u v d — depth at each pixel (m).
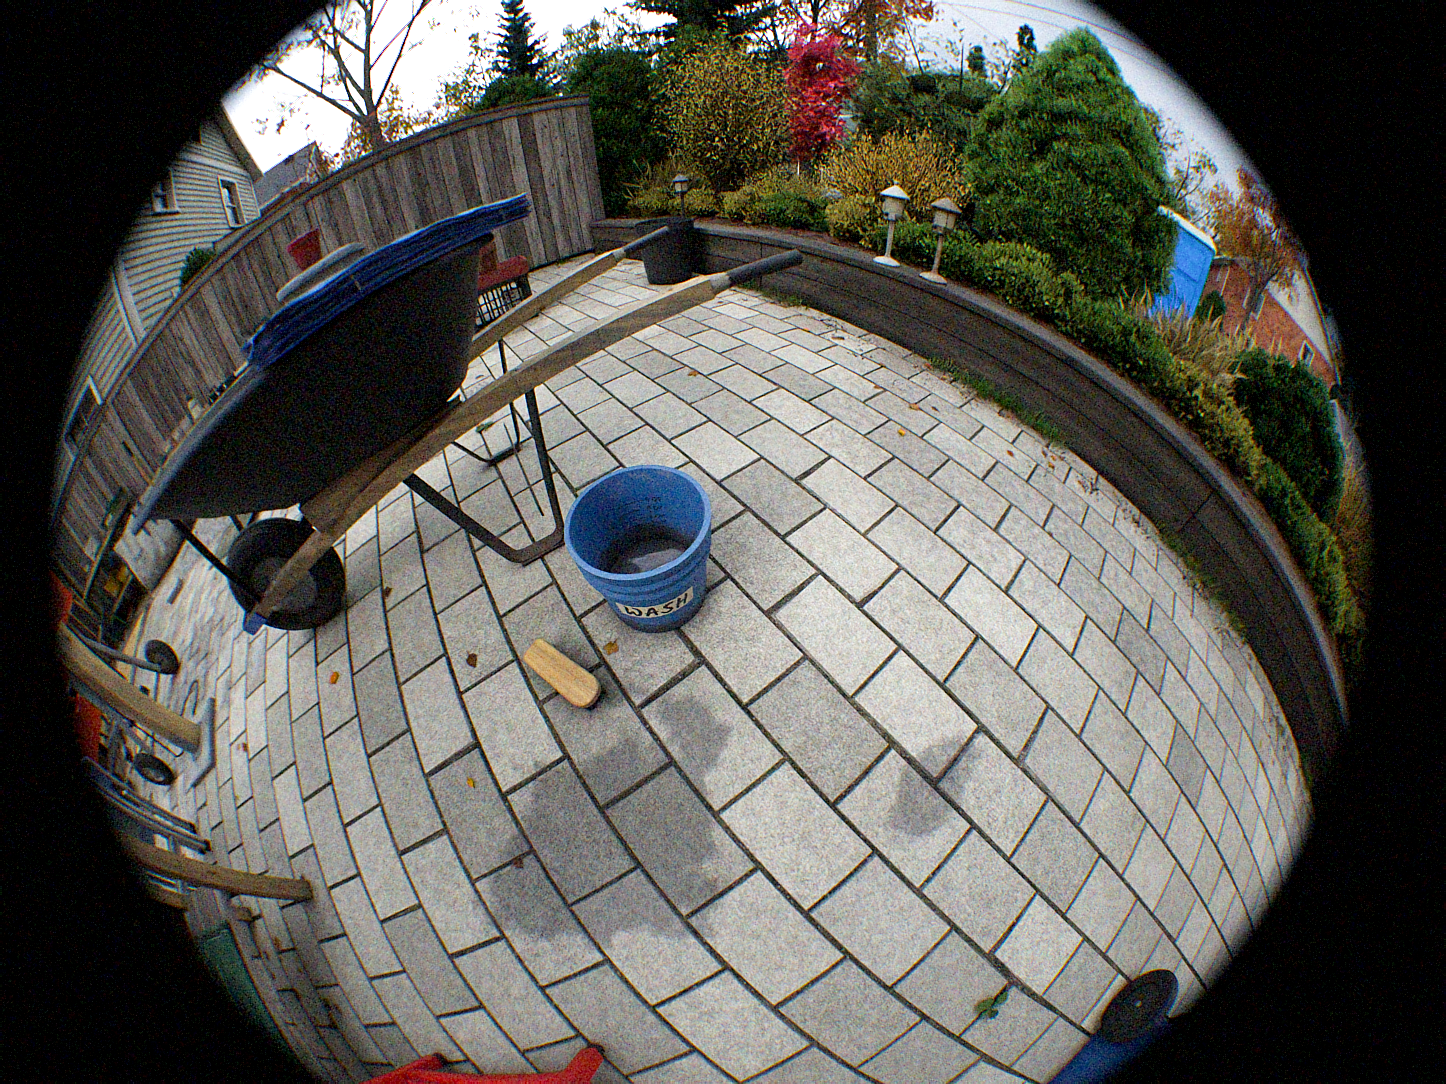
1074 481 0.992
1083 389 0.938
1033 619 0.727
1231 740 0.340
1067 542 0.844
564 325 1.848
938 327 1.333
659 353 1.508
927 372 1.380
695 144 2.612
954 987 0.298
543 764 0.618
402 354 0.435
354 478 0.570
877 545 0.878
